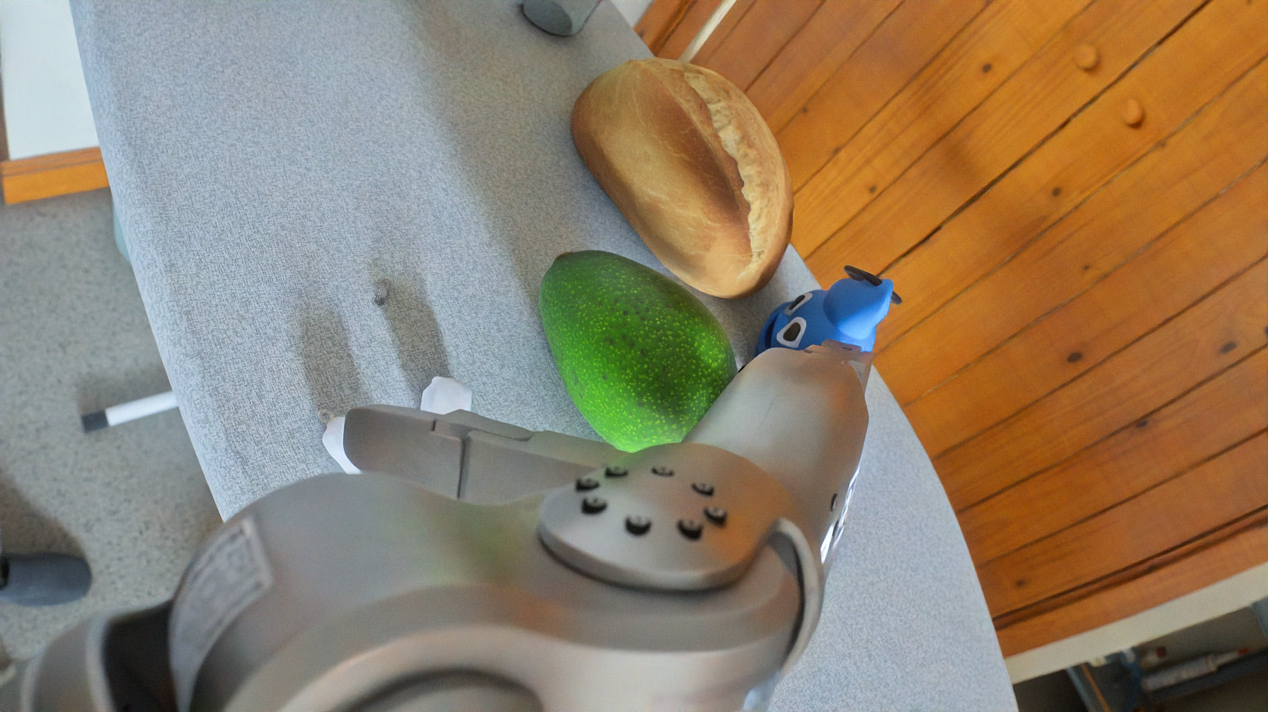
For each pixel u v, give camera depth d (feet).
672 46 5.237
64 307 3.347
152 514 3.133
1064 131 3.523
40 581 2.612
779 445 0.558
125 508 3.075
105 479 3.084
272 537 0.309
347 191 1.051
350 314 0.952
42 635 2.597
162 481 3.235
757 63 4.780
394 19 1.310
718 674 0.337
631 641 0.325
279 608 0.265
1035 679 5.786
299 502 0.333
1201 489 3.371
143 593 2.936
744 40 4.801
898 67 4.102
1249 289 3.013
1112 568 3.822
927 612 1.223
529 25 1.525
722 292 1.296
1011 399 4.104
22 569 2.559
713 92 1.223
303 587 0.273
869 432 1.394
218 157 0.960
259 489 0.775
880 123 4.284
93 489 3.030
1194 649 5.425
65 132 3.343
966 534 4.501
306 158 1.041
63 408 3.119
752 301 1.411
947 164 4.052
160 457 3.285
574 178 1.329
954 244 4.146
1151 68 3.108
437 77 1.284
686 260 1.239
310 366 0.884
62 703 0.229
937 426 4.498
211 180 0.936
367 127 1.135
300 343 0.892
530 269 1.159
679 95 1.187
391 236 1.052
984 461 4.312
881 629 1.146
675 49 5.225
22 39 2.732
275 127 1.039
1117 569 3.801
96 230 3.642
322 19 1.212
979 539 4.439
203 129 0.969
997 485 4.279
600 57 1.598
